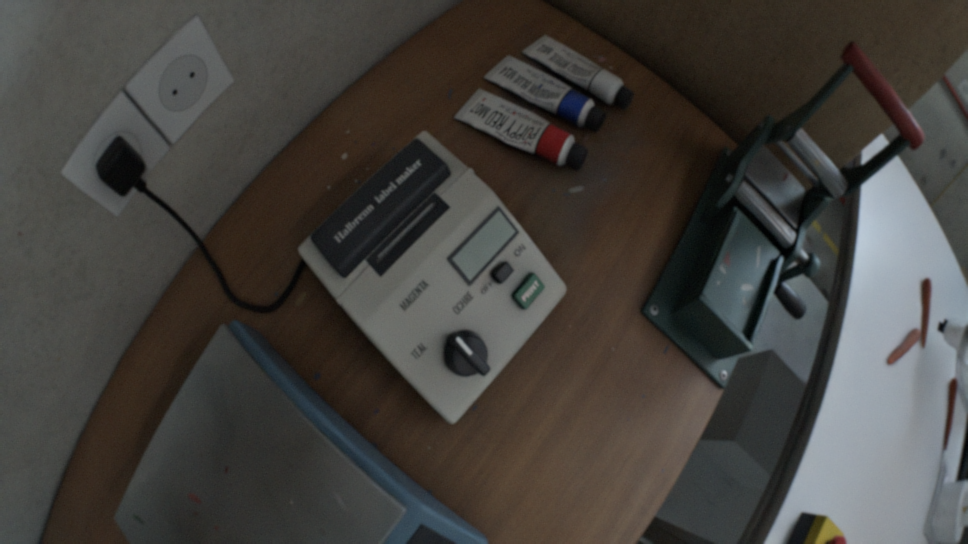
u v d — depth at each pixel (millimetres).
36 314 196
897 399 408
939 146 859
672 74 466
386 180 303
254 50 301
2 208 129
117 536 255
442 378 297
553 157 388
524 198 396
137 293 326
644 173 415
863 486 365
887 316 453
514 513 310
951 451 369
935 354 438
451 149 408
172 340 331
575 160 380
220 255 361
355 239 287
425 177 305
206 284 351
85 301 257
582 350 354
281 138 413
